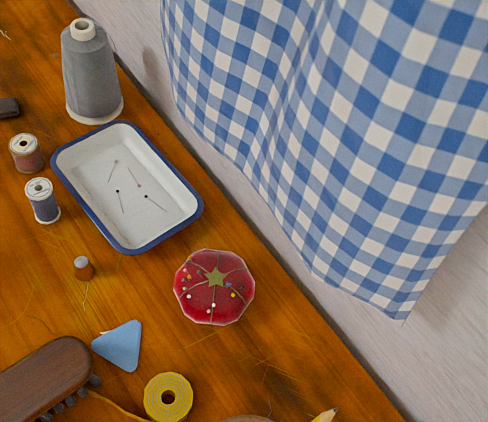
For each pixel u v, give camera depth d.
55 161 0.537
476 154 0.237
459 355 0.381
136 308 0.489
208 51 0.335
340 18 0.231
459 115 0.225
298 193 0.321
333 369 0.480
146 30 0.567
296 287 0.519
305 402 0.462
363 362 0.509
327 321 0.532
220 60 0.333
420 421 0.472
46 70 0.629
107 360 0.462
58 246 0.513
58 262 0.504
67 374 0.414
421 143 0.236
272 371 0.473
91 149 0.566
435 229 0.272
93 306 0.485
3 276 0.491
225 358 0.474
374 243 0.293
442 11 0.195
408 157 0.242
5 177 0.546
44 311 0.478
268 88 0.332
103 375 0.455
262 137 0.351
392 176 0.254
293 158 0.307
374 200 0.270
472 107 0.222
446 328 0.379
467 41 0.201
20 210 0.528
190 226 0.541
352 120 0.250
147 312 0.488
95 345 0.464
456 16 0.196
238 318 0.476
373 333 0.468
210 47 0.332
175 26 0.358
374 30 0.216
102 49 0.528
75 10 0.729
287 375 0.473
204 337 0.482
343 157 0.268
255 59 0.323
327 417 0.299
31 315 0.475
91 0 0.661
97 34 0.528
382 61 0.221
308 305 0.510
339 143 0.266
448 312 0.369
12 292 0.484
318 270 0.347
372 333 0.469
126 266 0.510
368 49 0.223
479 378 0.375
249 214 0.568
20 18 0.670
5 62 0.628
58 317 0.476
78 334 0.471
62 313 0.479
